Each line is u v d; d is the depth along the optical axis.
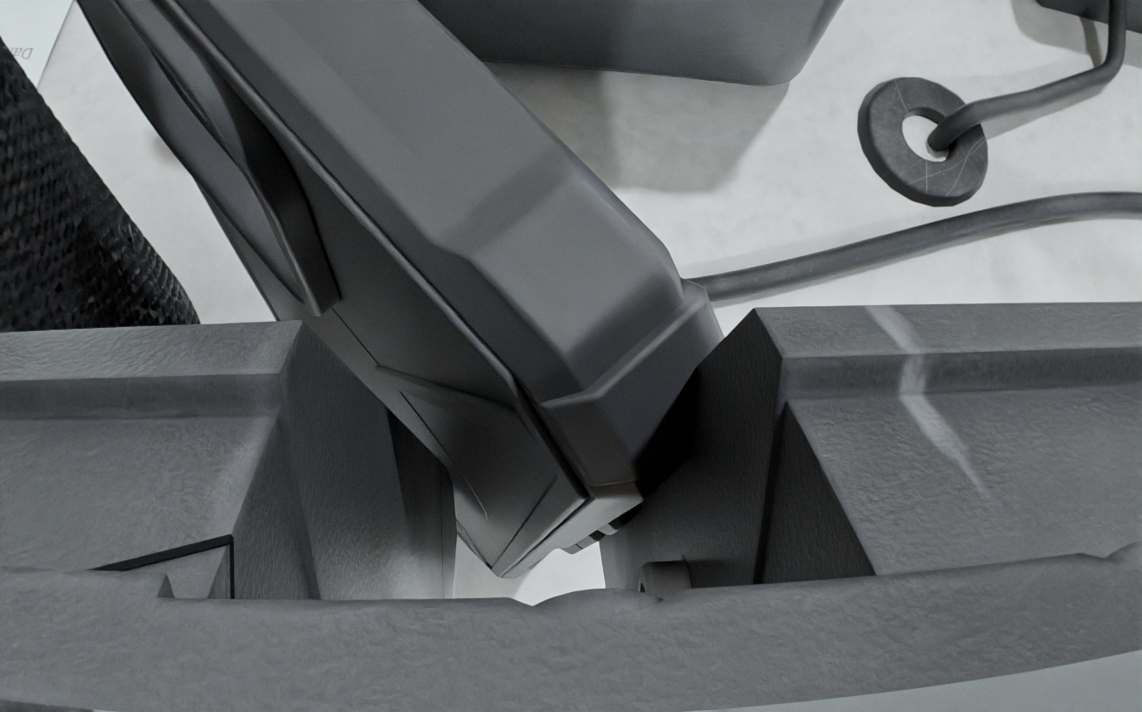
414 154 0.054
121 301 0.131
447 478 0.119
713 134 0.236
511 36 0.215
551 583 0.200
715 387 0.050
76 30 0.228
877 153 0.236
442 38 0.057
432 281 0.053
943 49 0.253
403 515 0.073
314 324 0.131
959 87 0.250
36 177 0.100
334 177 0.055
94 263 0.120
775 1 0.197
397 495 0.070
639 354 0.052
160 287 0.155
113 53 0.091
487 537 0.146
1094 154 0.250
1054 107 0.253
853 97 0.244
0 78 0.092
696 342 0.054
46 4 0.228
